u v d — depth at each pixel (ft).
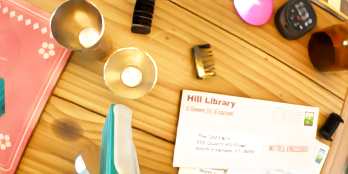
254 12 0.897
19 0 0.732
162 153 0.865
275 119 0.948
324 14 1.065
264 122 0.934
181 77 0.885
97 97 0.812
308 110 0.992
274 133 0.946
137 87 0.705
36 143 0.759
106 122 0.372
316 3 1.038
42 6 0.767
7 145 0.719
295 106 0.974
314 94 1.039
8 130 0.721
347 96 1.098
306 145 0.989
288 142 0.964
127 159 0.284
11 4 0.725
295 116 0.973
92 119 0.807
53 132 0.774
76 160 0.657
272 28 0.985
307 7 0.978
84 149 0.699
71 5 0.552
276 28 0.990
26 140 0.736
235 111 0.903
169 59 0.875
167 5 0.875
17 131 0.729
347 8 1.097
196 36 0.901
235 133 0.903
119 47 0.832
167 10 0.875
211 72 0.915
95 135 0.809
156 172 0.858
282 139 0.956
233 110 0.901
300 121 0.980
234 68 0.938
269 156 0.940
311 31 1.040
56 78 0.764
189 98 0.860
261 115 0.931
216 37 0.921
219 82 0.922
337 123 1.024
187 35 0.893
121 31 0.834
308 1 0.979
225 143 0.892
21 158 0.739
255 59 0.962
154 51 0.862
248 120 0.917
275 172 0.956
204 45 0.839
